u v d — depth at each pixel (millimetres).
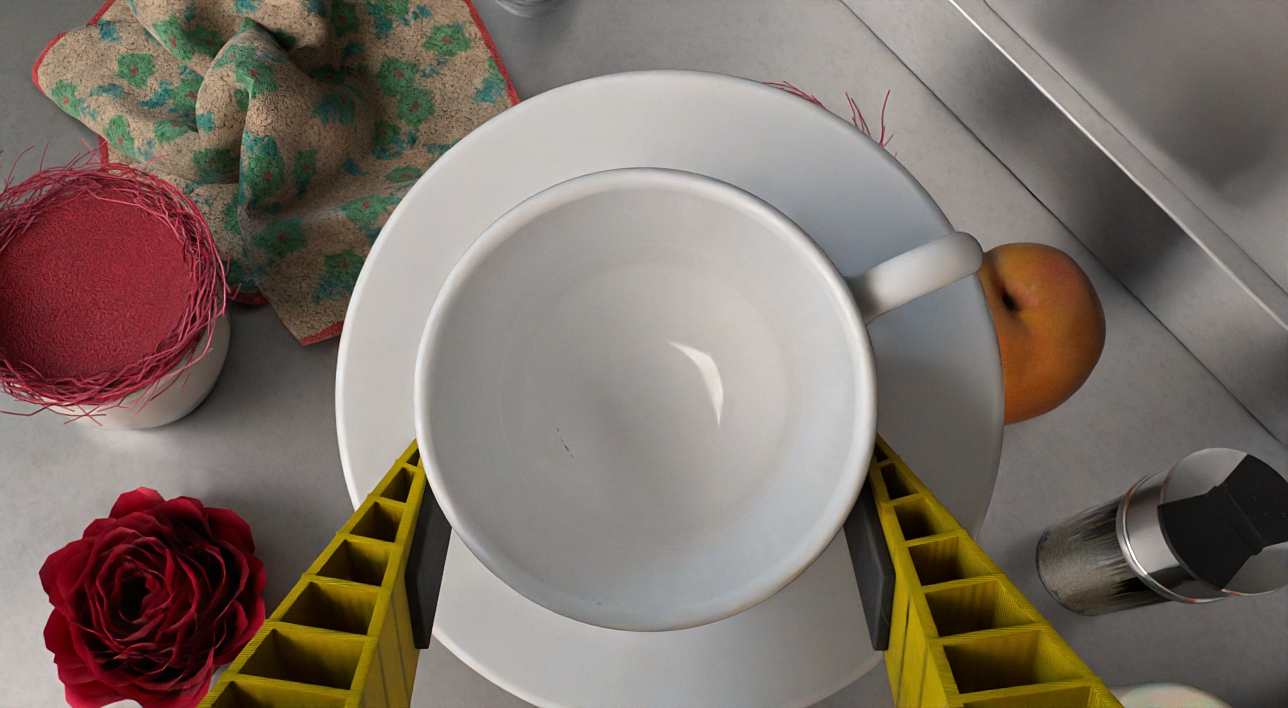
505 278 182
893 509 165
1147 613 512
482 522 172
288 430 525
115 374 437
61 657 450
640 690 212
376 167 563
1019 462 534
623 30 609
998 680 144
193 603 438
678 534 194
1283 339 504
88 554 458
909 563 154
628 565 182
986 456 205
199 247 452
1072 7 510
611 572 178
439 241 226
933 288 170
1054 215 581
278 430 525
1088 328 481
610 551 186
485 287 179
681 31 610
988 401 206
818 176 217
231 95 516
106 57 566
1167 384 551
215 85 513
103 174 462
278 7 558
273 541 507
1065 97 535
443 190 224
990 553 519
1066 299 483
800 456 183
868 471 175
